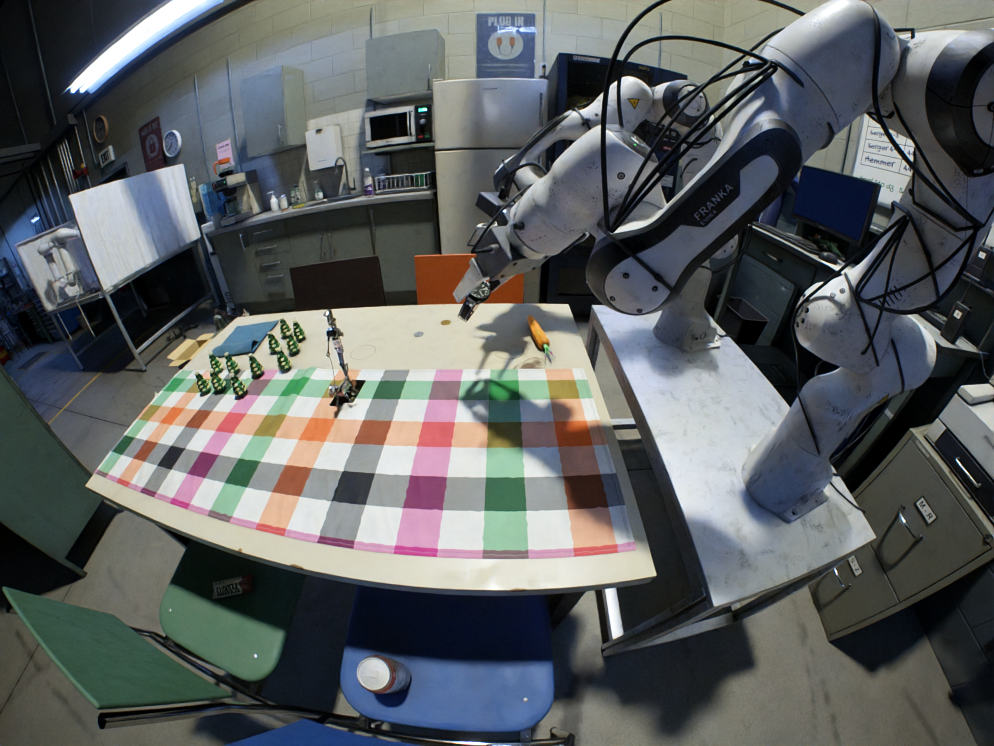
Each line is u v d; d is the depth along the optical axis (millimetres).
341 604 849
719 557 393
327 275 1182
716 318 1647
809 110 147
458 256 1148
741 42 1361
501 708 383
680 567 964
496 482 463
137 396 1590
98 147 1521
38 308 2069
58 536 476
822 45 105
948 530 312
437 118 1613
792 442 400
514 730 351
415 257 1147
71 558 566
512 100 1553
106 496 323
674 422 633
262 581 522
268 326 842
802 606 728
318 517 396
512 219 385
